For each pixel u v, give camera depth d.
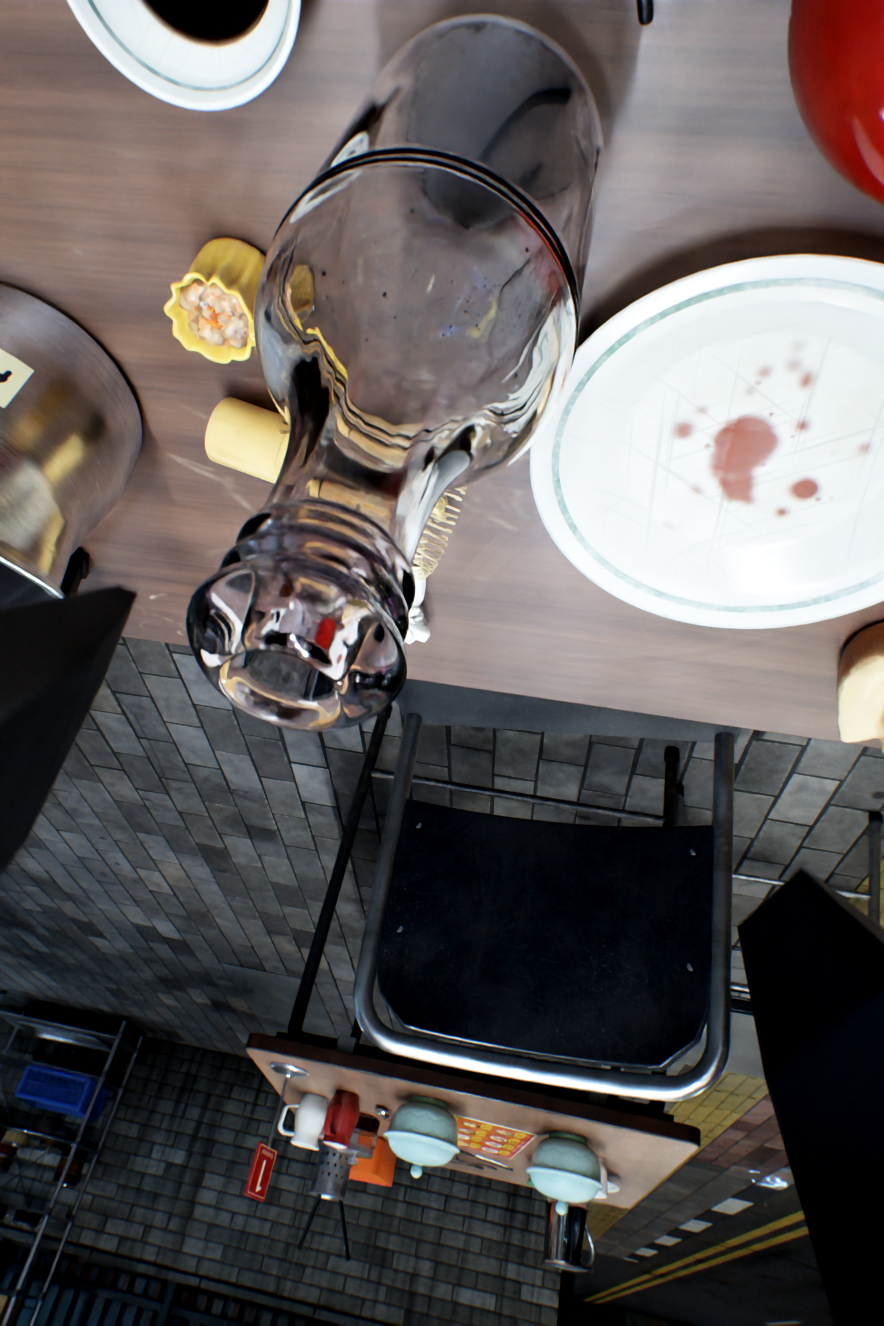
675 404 0.345
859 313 0.292
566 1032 0.888
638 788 2.010
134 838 2.868
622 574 0.404
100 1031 5.351
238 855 2.803
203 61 0.276
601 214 0.298
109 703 2.196
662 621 0.449
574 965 0.918
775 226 0.290
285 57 0.259
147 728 2.261
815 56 0.234
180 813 2.645
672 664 0.474
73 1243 4.685
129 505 0.462
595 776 2.010
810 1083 0.077
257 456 0.373
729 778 0.956
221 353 0.338
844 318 0.297
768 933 0.088
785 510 0.374
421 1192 4.784
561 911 0.950
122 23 0.269
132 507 0.462
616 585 0.408
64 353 0.362
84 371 0.368
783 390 0.331
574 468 0.365
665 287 0.292
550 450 0.357
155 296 0.359
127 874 3.153
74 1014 5.270
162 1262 4.621
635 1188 1.742
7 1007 5.451
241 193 0.318
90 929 3.793
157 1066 5.219
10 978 4.851
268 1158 1.426
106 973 4.339
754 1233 6.510
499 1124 1.521
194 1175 4.863
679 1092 0.821
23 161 0.325
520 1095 1.391
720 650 0.458
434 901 0.972
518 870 0.982
